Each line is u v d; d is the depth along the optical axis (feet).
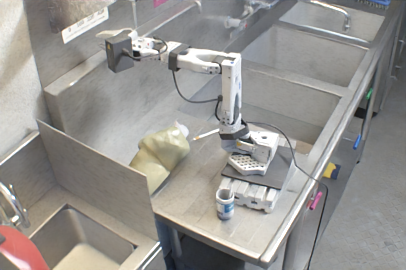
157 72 3.837
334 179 6.382
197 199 3.018
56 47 2.842
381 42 5.090
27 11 2.496
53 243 2.854
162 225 5.086
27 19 2.517
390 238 6.029
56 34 2.806
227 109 2.850
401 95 9.363
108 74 3.223
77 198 2.984
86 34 3.093
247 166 3.015
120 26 3.435
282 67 5.748
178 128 3.332
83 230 3.034
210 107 4.532
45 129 2.722
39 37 2.663
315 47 5.362
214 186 3.133
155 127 3.700
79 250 3.067
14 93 2.586
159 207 2.937
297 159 3.394
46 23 2.687
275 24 5.496
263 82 4.554
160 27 3.680
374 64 4.625
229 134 2.981
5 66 2.455
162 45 2.896
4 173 2.550
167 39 3.833
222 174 3.030
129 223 2.770
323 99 4.292
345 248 5.920
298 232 3.768
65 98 2.850
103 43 3.303
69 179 2.921
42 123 2.703
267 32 5.412
